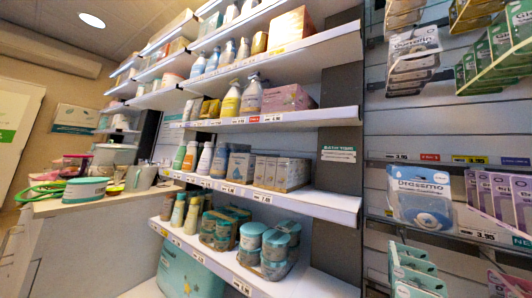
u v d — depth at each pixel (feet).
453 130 1.371
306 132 2.121
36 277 1.522
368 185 1.611
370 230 1.528
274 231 1.486
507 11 0.761
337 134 1.576
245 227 1.527
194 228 1.862
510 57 0.823
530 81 1.208
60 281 1.639
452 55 1.476
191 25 3.054
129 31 5.909
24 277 1.474
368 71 1.836
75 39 6.565
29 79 6.094
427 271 0.923
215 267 1.410
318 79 2.061
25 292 1.478
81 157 2.678
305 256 1.585
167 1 4.588
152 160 4.324
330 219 1.009
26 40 5.698
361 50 1.451
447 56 1.493
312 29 1.804
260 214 2.231
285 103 1.454
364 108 1.778
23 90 4.879
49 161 6.468
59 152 6.674
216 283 1.831
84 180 1.874
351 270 1.297
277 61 1.706
